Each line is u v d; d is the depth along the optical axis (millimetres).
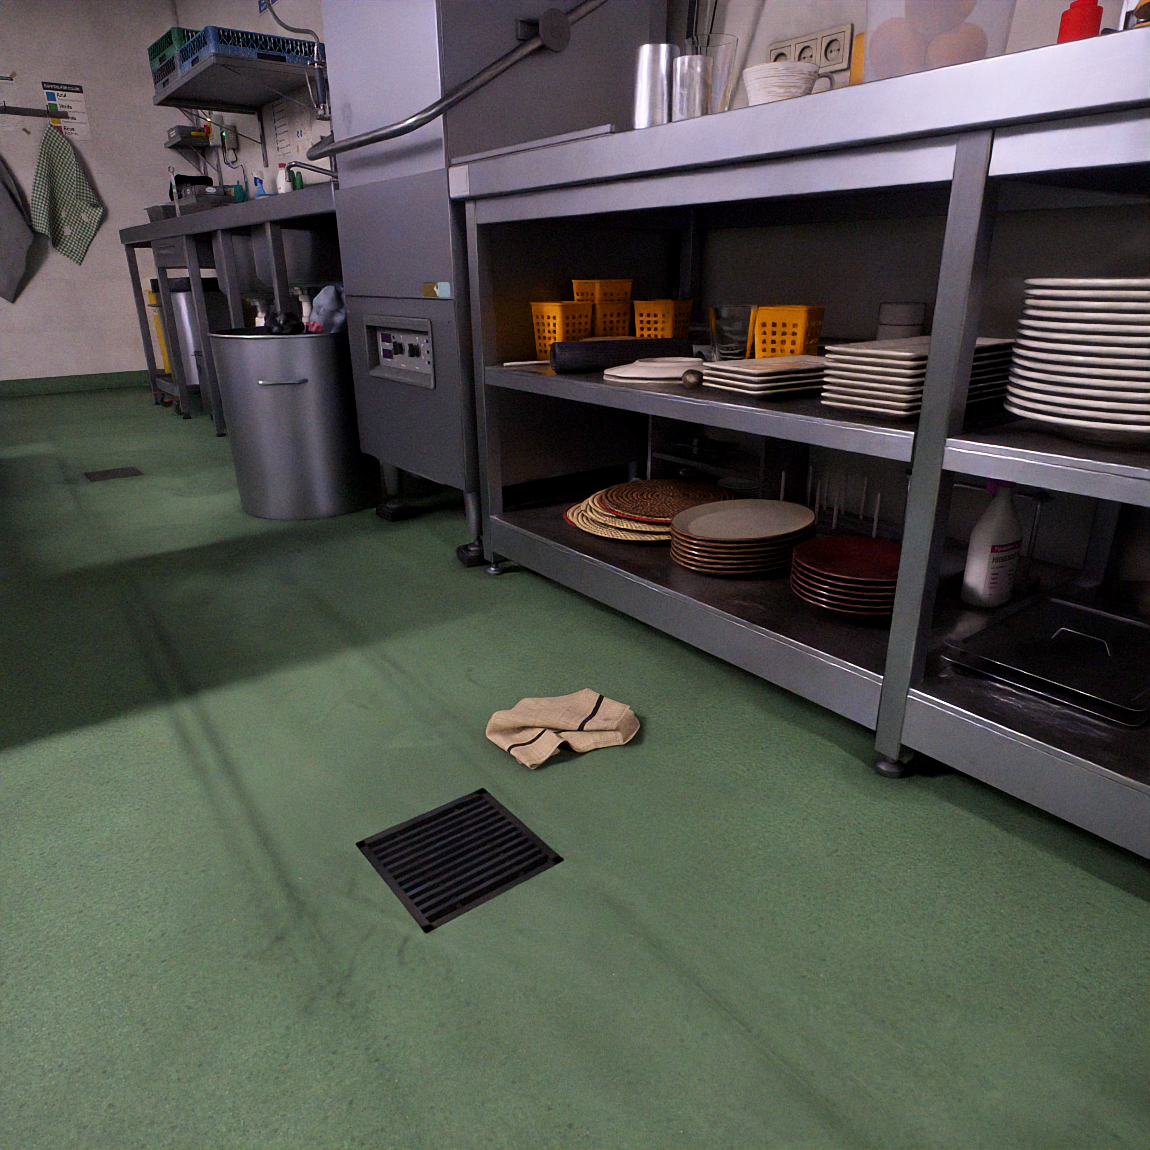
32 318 5077
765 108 1090
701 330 2008
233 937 928
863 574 1366
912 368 1091
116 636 1705
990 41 1518
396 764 1251
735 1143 704
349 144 1887
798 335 1512
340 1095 749
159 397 4604
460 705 1419
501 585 1957
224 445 3589
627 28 1933
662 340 1728
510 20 1753
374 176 2011
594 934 927
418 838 1087
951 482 1055
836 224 1849
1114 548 1498
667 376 1518
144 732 1346
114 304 5323
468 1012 831
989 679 1159
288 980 871
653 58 1262
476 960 894
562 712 1327
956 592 1469
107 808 1155
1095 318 877
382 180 1984
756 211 1953
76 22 4820
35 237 4977
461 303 1842
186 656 1612
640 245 2106
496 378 1807
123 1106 741
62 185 4987
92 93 4957
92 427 4048
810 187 1092
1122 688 1083
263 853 1062
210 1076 768
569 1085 756
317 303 2452
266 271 2985
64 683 1511
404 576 2022
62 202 5011
